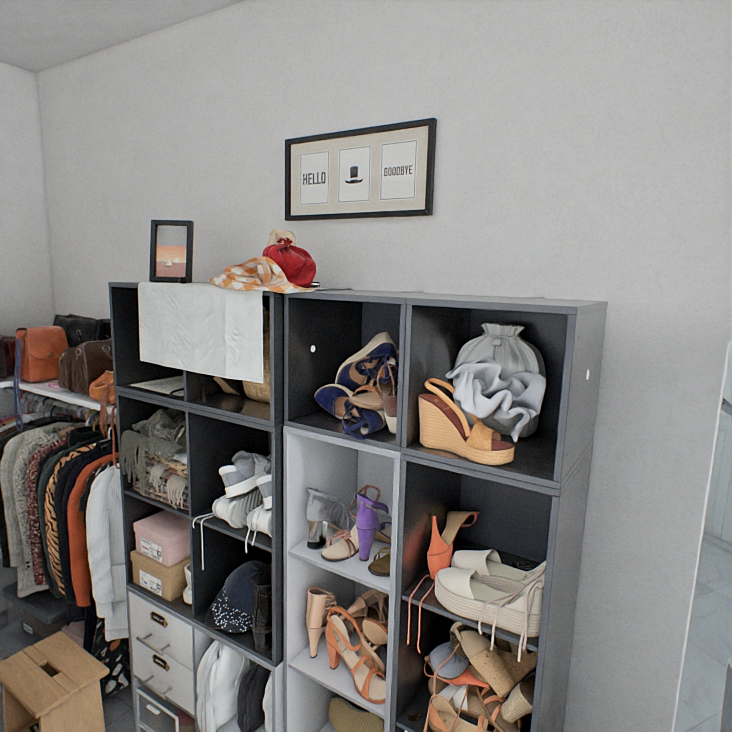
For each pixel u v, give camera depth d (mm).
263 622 1493
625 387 1304
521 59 1334
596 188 1281
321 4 1624
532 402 1169
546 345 1322
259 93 1799
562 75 1288
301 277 1479
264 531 1461
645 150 1216
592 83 1256
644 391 1282
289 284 1277
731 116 1123
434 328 1236
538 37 1306
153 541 1759
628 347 1289
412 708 1349
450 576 1205
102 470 1926
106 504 1904
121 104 2198
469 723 1292
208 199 1997
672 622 1316
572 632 1377
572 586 1285
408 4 1475
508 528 1444
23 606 2476
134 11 1876
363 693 1372
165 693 1755
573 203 1313
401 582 1243
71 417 2409
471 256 1472
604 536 1377
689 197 1182
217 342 1421
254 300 1329
